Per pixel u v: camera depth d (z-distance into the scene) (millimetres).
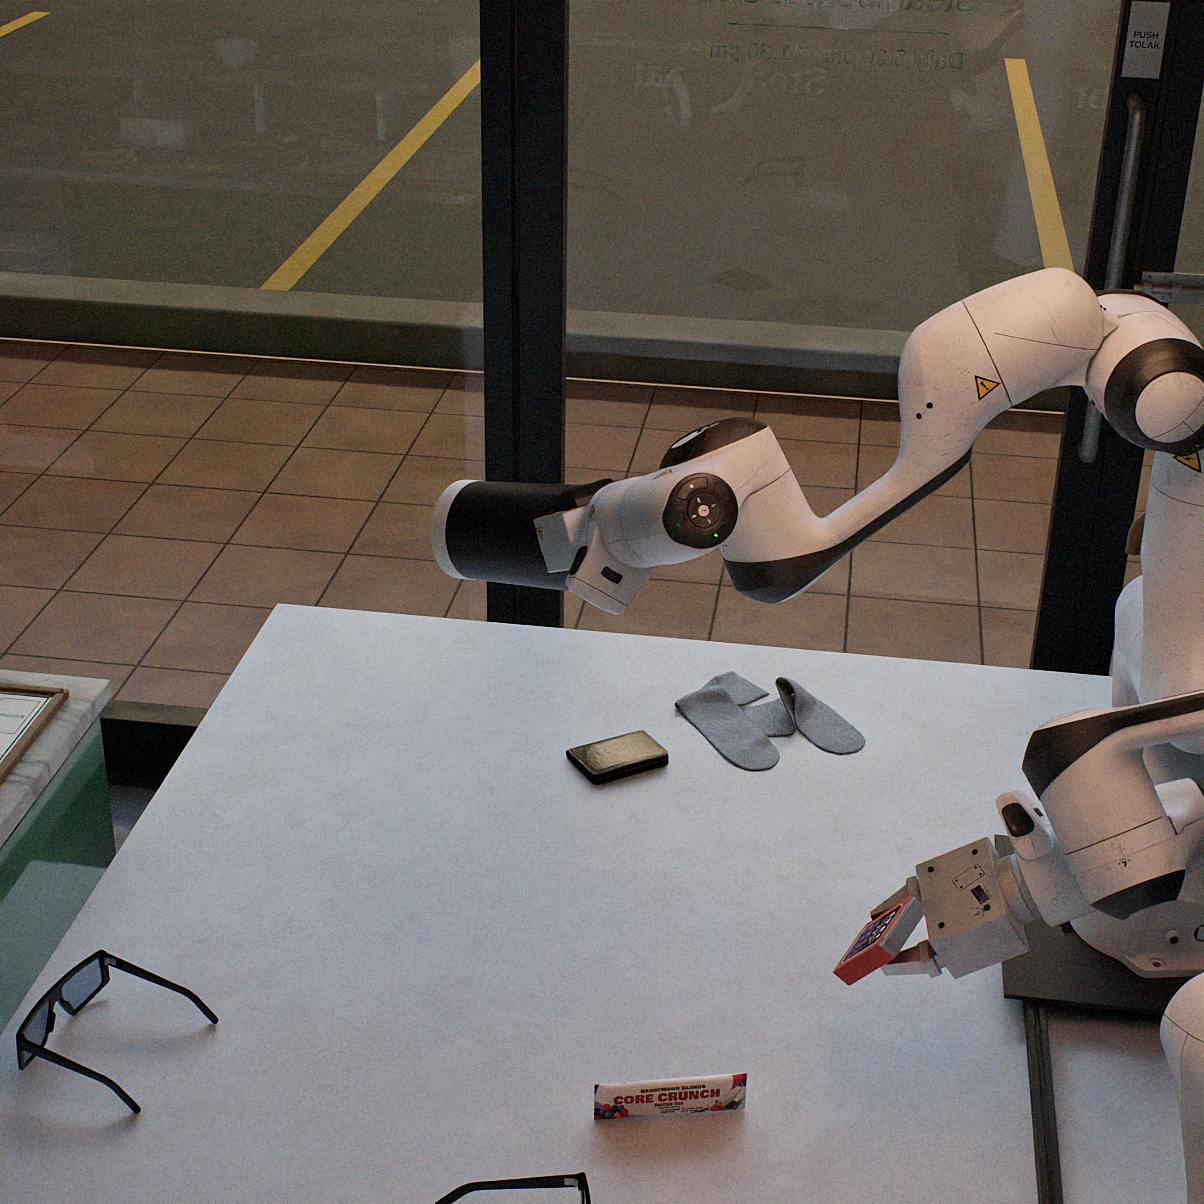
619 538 1809
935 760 2426
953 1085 1894
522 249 3111
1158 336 1718
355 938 2085
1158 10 2799
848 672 2621
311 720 2486
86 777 2266
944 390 1741
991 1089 1890
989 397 1743
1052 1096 1853
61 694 2262
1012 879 1759
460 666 2618
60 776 2188
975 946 1757
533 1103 1861
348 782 2358
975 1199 1759
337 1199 1746
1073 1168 1796
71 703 2265
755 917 2130
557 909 2137
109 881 2169
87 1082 1877
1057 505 3174
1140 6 2800
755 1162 1796
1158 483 1834
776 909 2144
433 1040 1940
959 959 1768
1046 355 1726
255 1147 1802
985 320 1730
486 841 2251
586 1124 1837
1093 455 3057
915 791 2361
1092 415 3025
